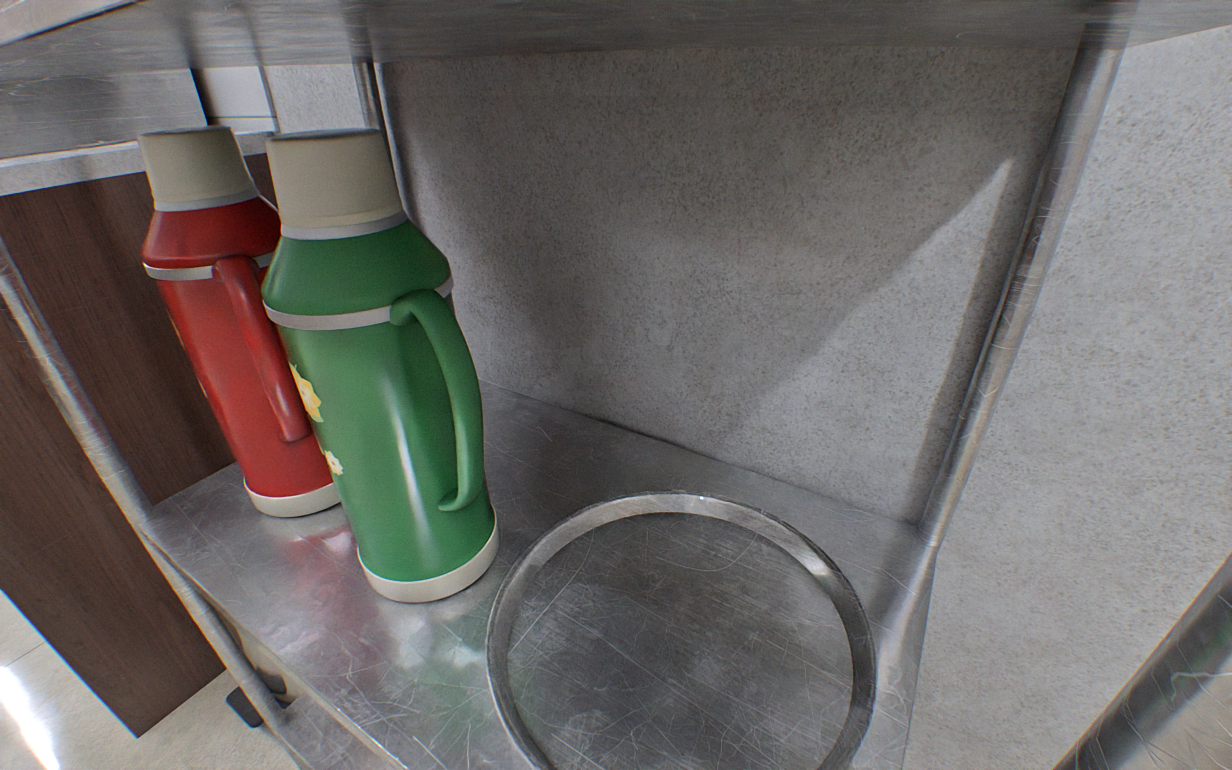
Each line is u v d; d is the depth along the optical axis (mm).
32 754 818
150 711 861
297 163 303
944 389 475
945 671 612
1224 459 386
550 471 614
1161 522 427
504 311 725
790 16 194
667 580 476
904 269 449
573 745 357
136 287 716
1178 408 388
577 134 551
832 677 396
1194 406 382
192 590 599
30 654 974
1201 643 66
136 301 720
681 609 450
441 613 451
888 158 419
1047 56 342
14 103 652
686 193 519
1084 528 463
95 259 669
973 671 592
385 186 336
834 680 394
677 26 239
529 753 336
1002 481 484
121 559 778
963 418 448
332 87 706
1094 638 501
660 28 249
